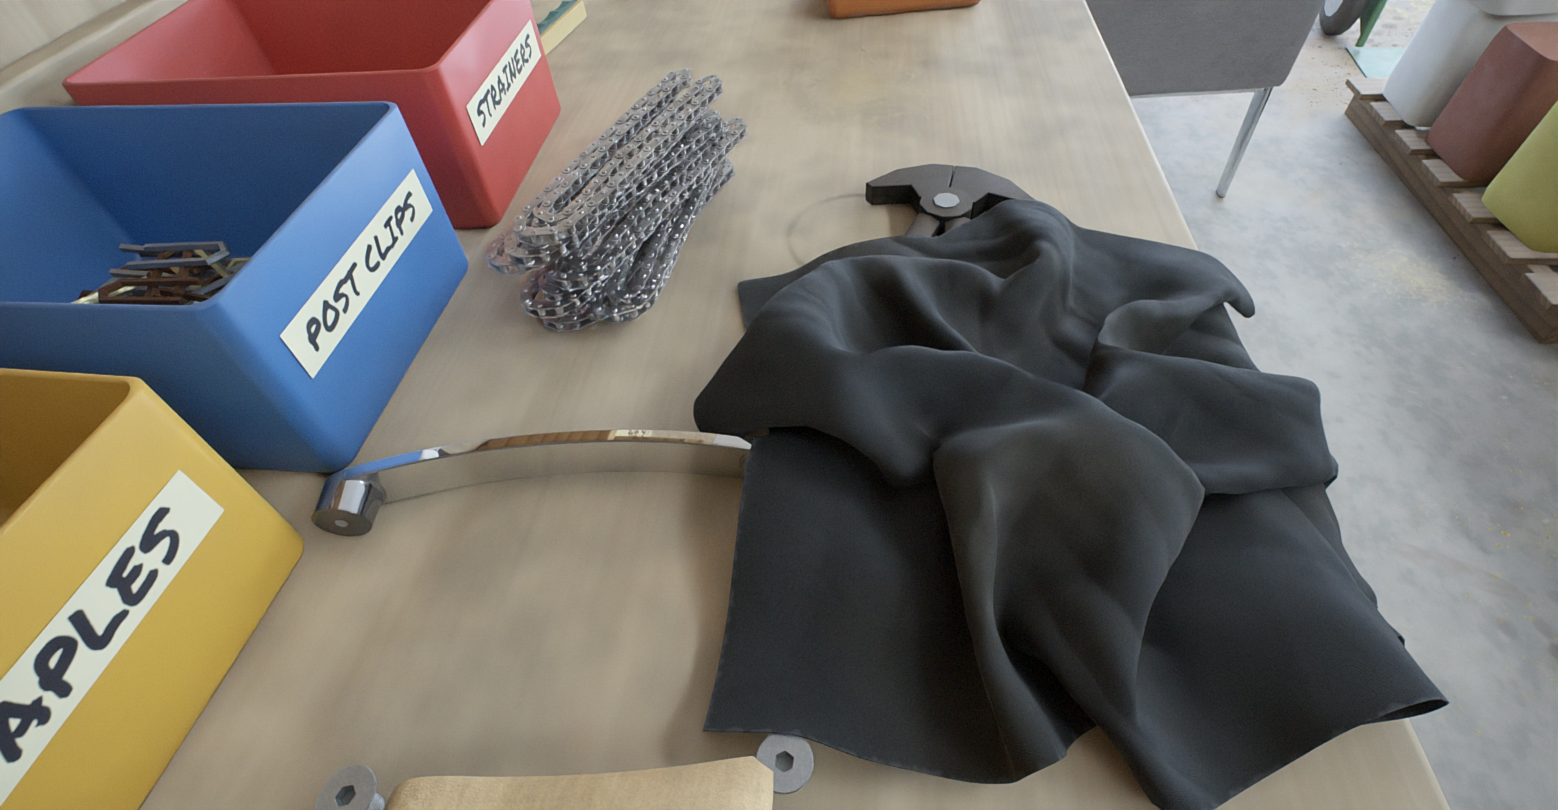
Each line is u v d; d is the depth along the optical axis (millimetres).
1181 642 222
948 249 352
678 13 603
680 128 369
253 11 465
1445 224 1724
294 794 219
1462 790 972
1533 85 1525
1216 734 209
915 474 254
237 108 333
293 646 251
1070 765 209
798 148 445
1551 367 1435
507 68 415
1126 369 265
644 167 347
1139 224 373
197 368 255
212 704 239
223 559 239
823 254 357
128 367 259
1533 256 1499
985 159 423
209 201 375
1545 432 1336
